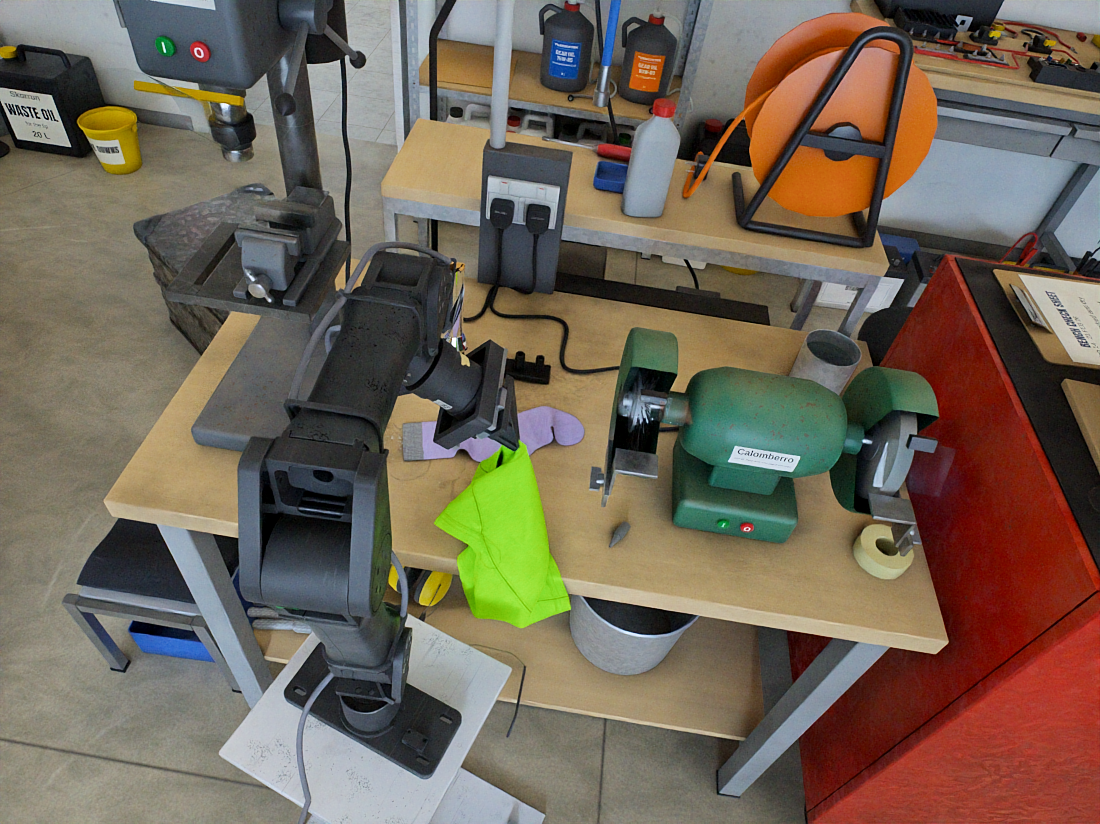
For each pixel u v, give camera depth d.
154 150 3.022
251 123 0.743
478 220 1.270
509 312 1.273
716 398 0.876
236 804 1.412
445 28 2.712
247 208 2.194
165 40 0.633
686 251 1.261
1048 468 0.885
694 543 0.979
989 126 2.134
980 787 1.135
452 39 2.750
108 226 2.634
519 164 1.144
